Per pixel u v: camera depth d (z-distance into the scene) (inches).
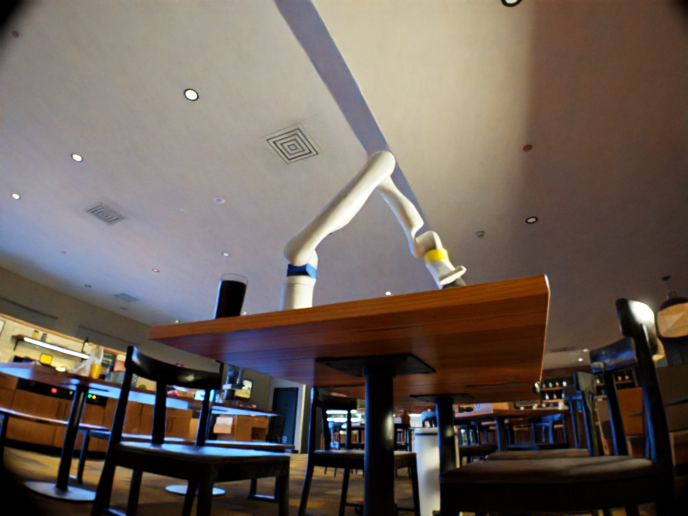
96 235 199.93
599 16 72.17
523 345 30.26
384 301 23.91
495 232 155.27
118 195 164.97
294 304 39.85
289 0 88.27
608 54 80.16
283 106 119.08
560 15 73.24
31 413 143.63
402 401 73.69
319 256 215.56
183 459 33.90
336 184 154.79
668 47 75.69
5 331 162.76
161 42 97.91
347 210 45.22
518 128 103.53
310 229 43.81
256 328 27.50
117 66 104.24
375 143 133.01
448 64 86.48
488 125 103.15
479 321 24.40
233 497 110.63
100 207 173.53
